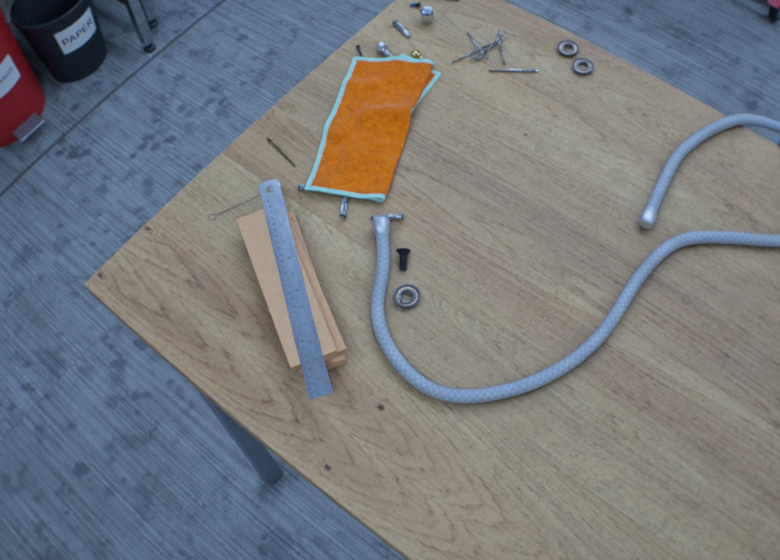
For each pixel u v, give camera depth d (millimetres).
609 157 1207
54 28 2426
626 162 1200
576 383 1040
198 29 2729
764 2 2598
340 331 1106
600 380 1039
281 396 1067
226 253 1182
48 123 2588
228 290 1151
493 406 1036
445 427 1028
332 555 1843
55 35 2452
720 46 2503
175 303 1149
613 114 1246
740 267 1098
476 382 1054
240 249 1183
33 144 2549
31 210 2413
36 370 2140
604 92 1269
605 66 1297
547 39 1335
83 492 1960
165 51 2692
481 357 1070
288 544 1863
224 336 1117
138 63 2678
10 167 2511
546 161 1212
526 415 1026
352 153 1237
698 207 1152
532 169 1207
